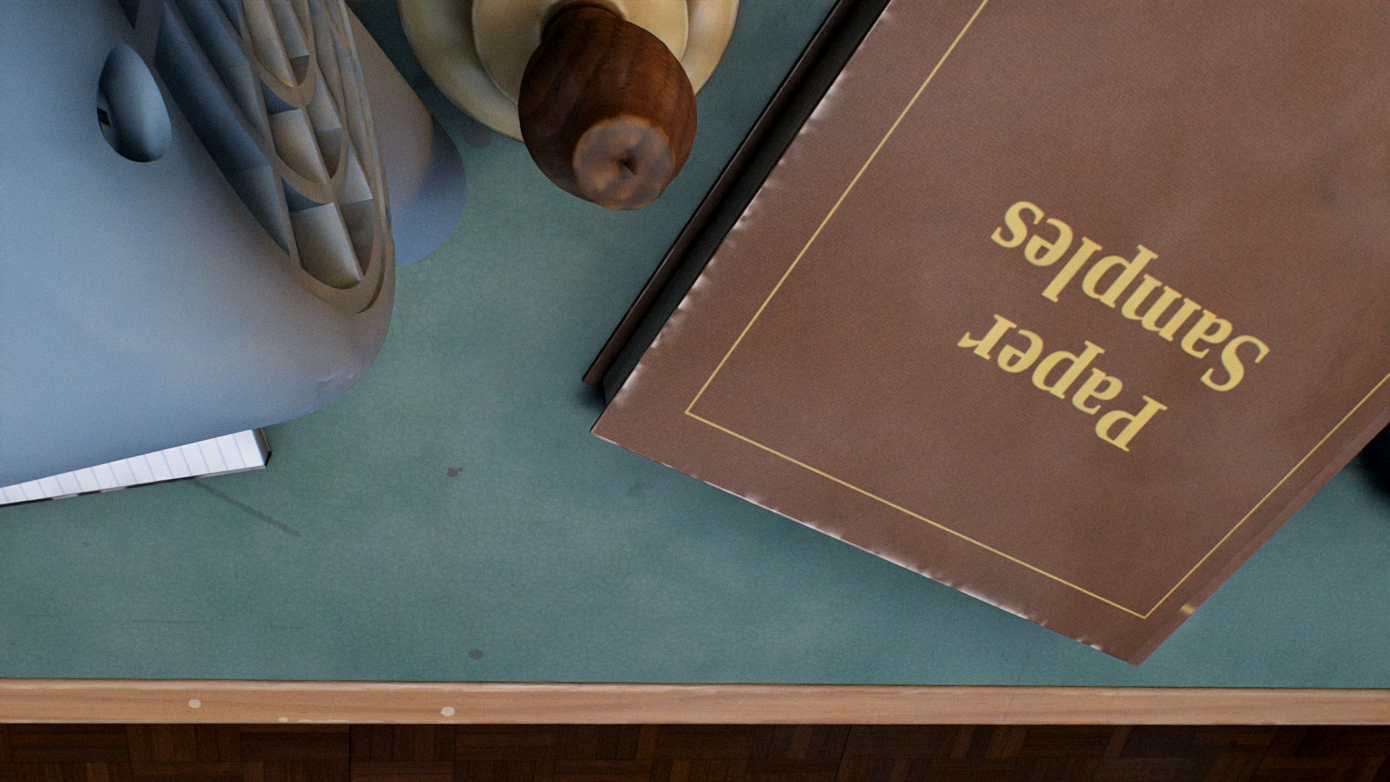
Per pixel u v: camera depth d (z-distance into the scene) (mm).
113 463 322
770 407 312
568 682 399
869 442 322
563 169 151
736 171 309
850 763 1546
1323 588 423
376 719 394
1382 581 426
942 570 350
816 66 297
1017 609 362
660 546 373
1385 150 297
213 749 1385
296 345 60
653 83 152
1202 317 316
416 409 336
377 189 95
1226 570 366
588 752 1471
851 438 321
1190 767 1645
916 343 308
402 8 275
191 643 368
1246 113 286
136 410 55
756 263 290
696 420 311
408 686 389
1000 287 302
